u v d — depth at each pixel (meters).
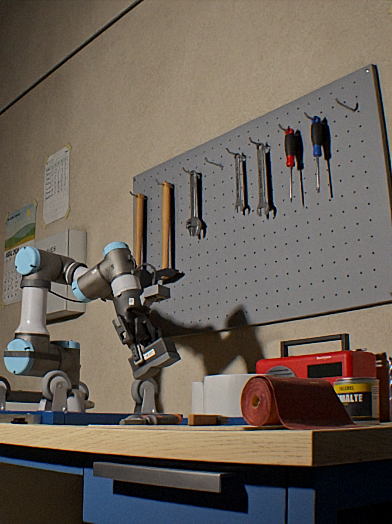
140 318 1.549
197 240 2.059
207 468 0.926
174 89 2.304
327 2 1.734
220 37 2.123
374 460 0.820
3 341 3.163
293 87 1.816
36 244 2.826
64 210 2.846
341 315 1.567
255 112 1.939
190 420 1.018
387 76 1.536
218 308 1.931
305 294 1.656
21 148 3.313
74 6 3.053
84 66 2.886
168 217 2.149
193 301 2.031
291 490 0.786
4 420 1.673
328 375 1.371
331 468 0.774
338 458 0.744
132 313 1.539
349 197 1.577
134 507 1.051
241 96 2.001
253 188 1.879
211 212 2.022
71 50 3.013
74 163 2.836
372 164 1.528
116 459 1.116
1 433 1.409
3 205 3.395
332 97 1.664
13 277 3.168
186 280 2.075
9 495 2.161
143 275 2.193
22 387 2.932
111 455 1.140
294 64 1.822
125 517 1.066
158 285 1.507
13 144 3.403
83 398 2.013
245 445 0.819
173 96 2.303
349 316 1.545
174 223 2.170
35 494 2.203
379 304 1.475
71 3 3.084
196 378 1.988
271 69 1.901
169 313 2.122
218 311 1.929
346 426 0.834
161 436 0.965
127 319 1.518
